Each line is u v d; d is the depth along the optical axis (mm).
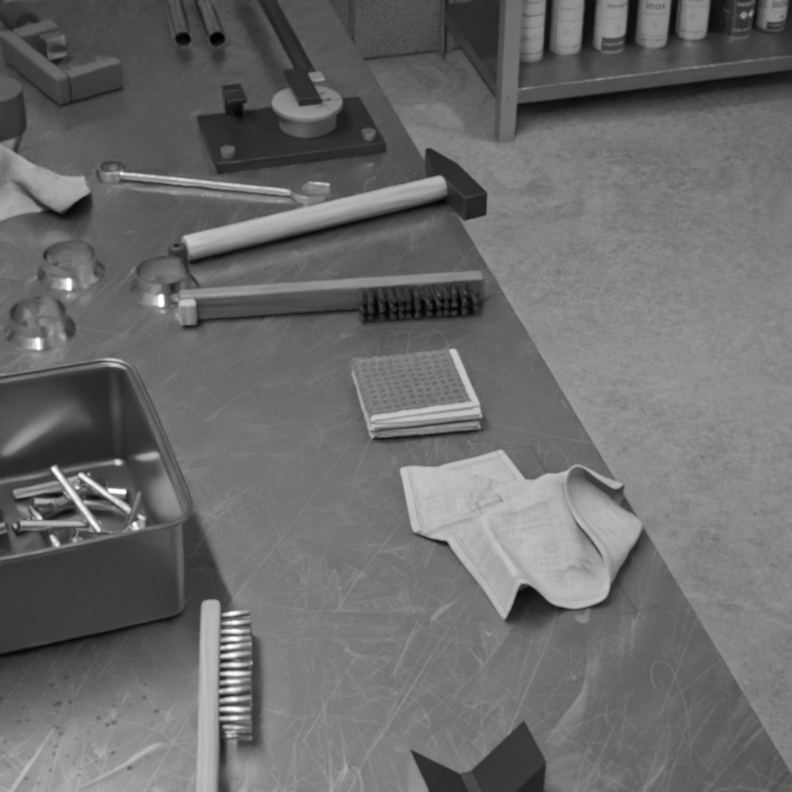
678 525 2828
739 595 2701
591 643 1332
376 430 1520
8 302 1686
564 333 3248
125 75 2059
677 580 2727
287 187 1846
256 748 1247
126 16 2184
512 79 3726
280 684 1296
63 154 1911
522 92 3754
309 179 1858
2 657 1315
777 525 2830
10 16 2119
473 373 1602
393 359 1583
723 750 1249
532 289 3363
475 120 3890
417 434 1525
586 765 1237
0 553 1388
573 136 3837
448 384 1554
